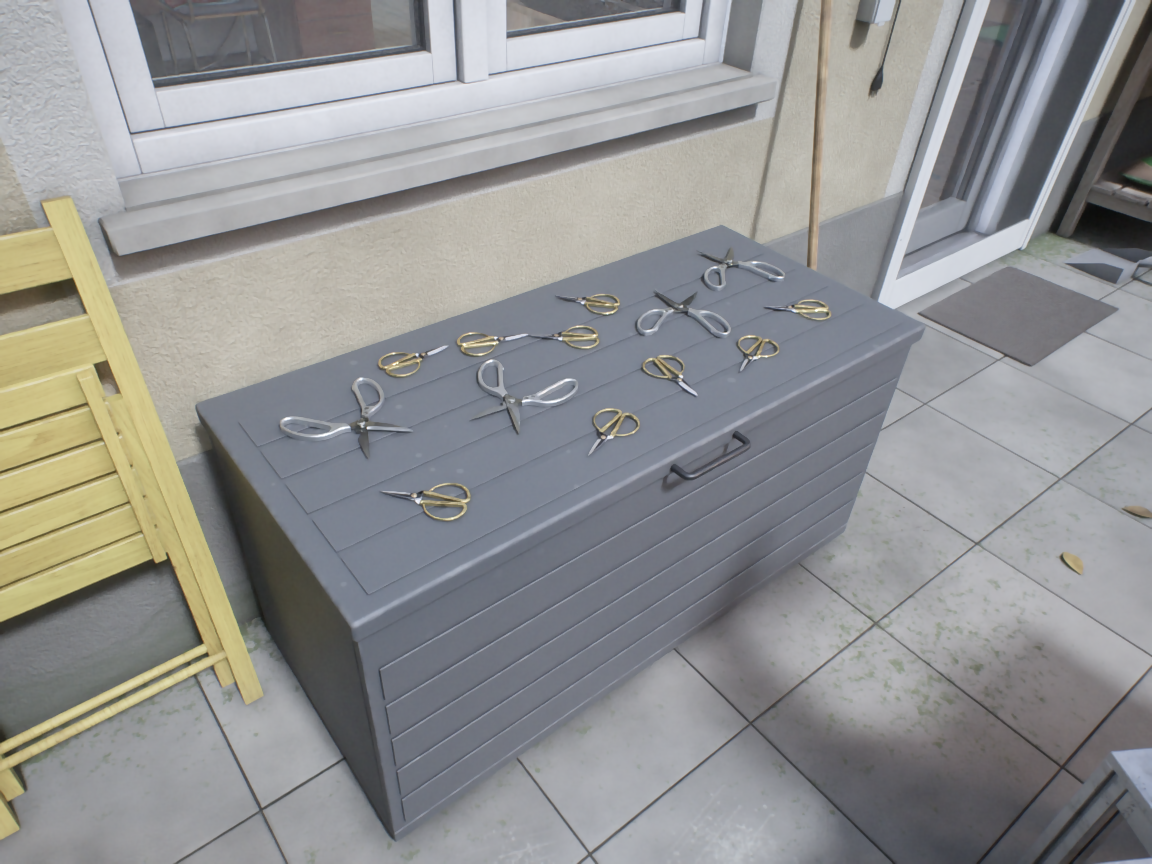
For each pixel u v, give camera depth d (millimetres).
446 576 1054
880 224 2504
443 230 1516
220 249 1276
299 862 1352
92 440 1210
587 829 1409
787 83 1908
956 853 1409
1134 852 1428
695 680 1647
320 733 1526
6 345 1117
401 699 1145
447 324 1524
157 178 1241
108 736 1510
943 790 1494
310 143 1382
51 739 1364
